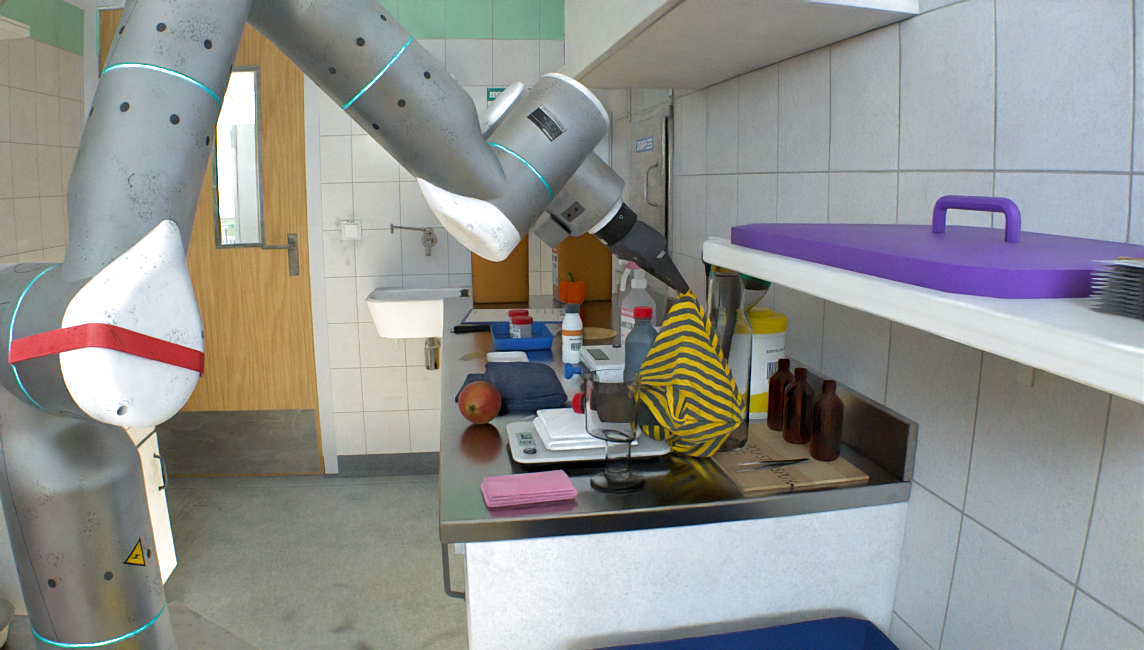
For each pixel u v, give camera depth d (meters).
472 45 3.184
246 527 2.836
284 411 3.327
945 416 0.897
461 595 1.467
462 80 3.203
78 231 0.501
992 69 0.775
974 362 0.839
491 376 1.420
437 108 0.755
